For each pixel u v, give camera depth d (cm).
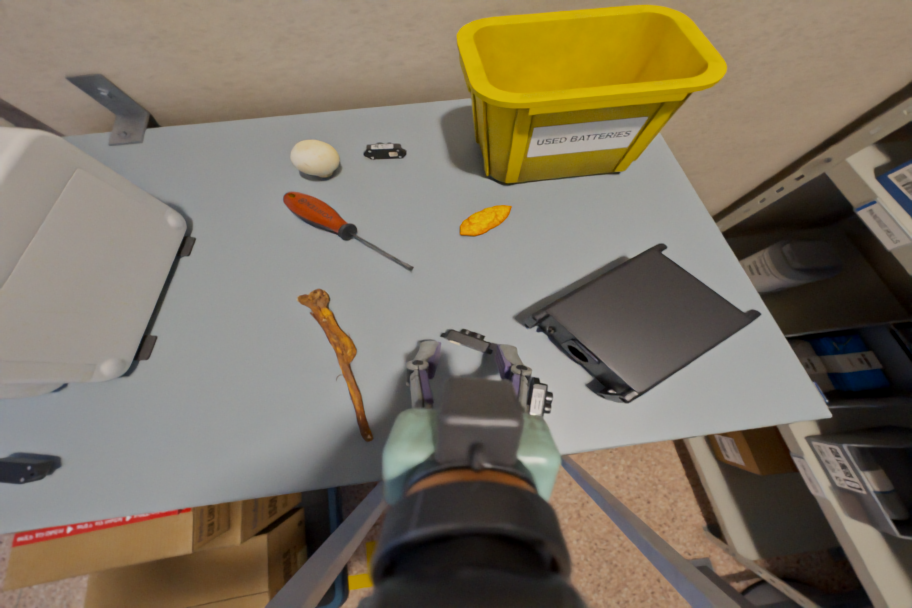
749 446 87.6
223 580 72.5
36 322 16.6
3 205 15.1
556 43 23.4
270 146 30.7
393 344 23.1
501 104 18.9
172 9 24.5
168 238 24.5
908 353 62.0
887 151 49.7
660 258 21.0
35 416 21.4
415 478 8.2
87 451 20.5
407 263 24.1
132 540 61.1
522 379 15.3
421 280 25.1
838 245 84.8
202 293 24.8
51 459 20.4
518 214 27.4
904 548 59.5
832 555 101.9
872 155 49.4
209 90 31.1
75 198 18.1
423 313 24.0
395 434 9.5
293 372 22.4
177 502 19.4
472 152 30.2
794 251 65.0
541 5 27.5
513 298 24.4
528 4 27.3
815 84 40.2
